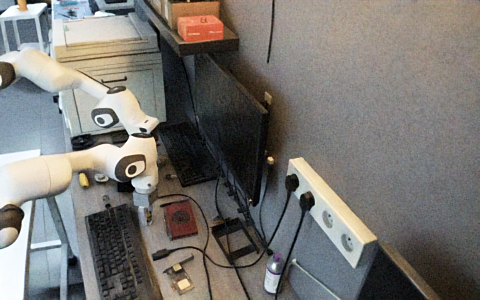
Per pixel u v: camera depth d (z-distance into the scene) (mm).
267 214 1252
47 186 923
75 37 1549
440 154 580
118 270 1151
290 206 1084
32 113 3632
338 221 802
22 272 1246
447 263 603
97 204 1407
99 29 1642
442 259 612
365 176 754
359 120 737
